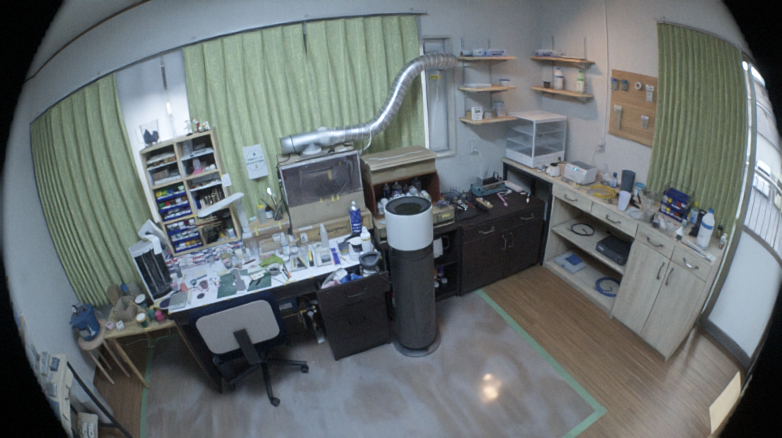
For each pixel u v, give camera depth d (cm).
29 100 103.1
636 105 189.9
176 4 149.1
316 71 199.5
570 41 228.4
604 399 146.7
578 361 176.1
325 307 164.6
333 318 183.9
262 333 150.4
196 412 158.6
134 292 182.7
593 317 206.5
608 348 179.0
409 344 200.0
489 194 261.5
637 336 180.2
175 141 152.3
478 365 187.8
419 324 190.9
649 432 114.9
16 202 97.8
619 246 202.0
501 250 242.0
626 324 185.9
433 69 242.3
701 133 142.1
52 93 123.1
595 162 244.2
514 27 242.7
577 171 221.0
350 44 199.5
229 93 178.7
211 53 168.4
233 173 203.3
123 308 164.5
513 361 186.4
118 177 166.0
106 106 148.8
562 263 254.9
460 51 230.1
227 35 172.3
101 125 152.7
